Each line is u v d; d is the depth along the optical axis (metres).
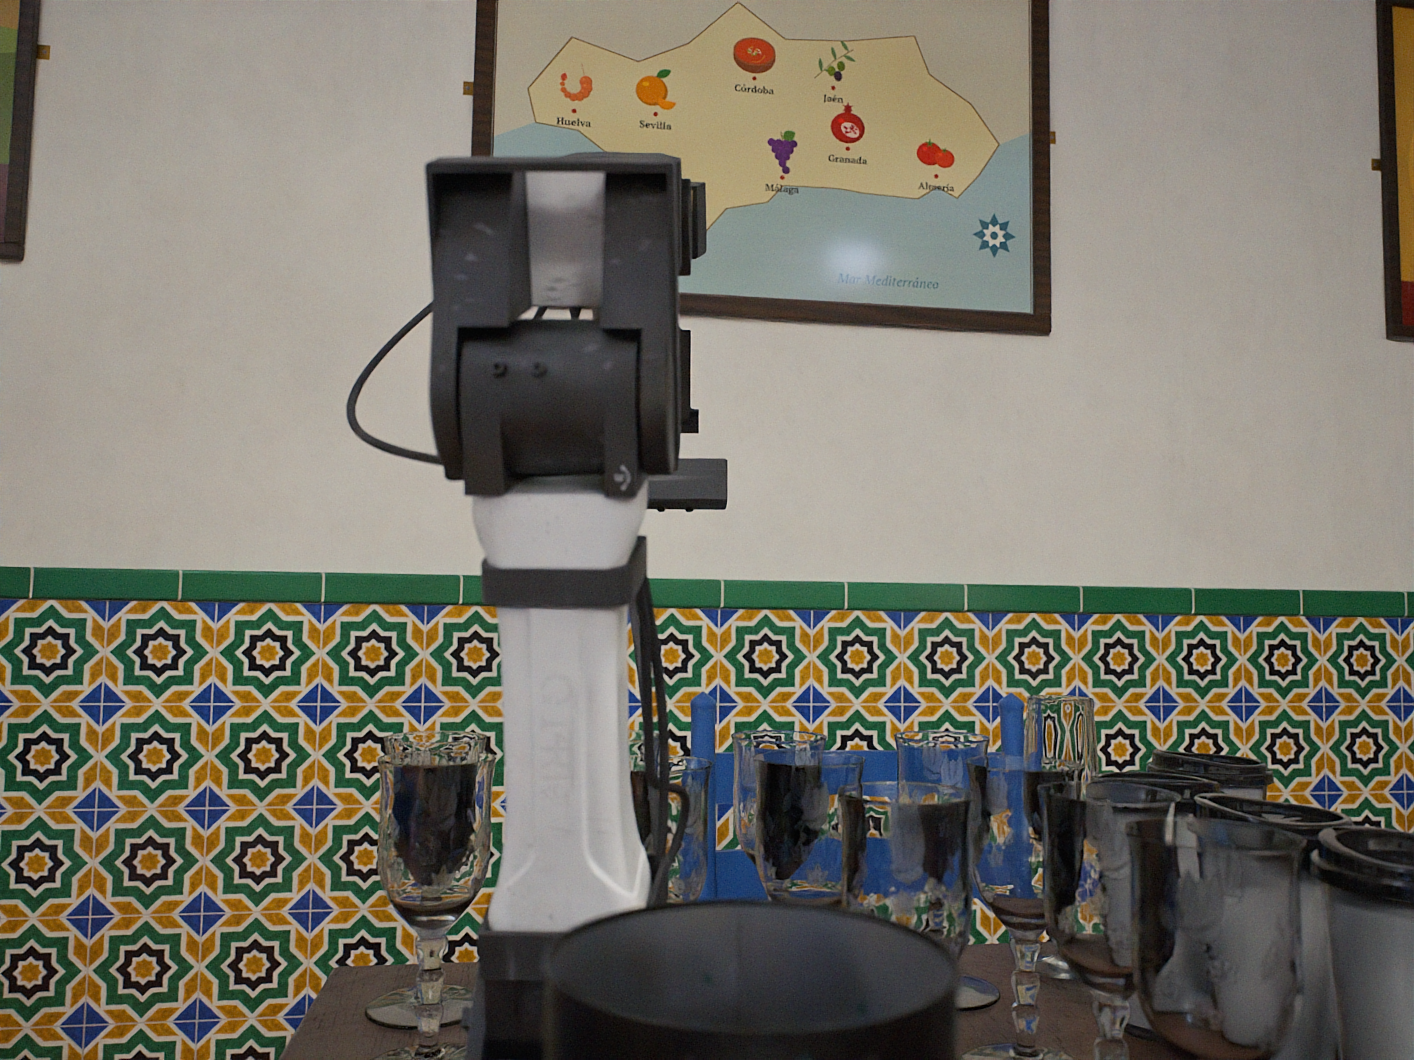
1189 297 1.915
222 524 1.633
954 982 0.251
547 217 0.450
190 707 1.598
